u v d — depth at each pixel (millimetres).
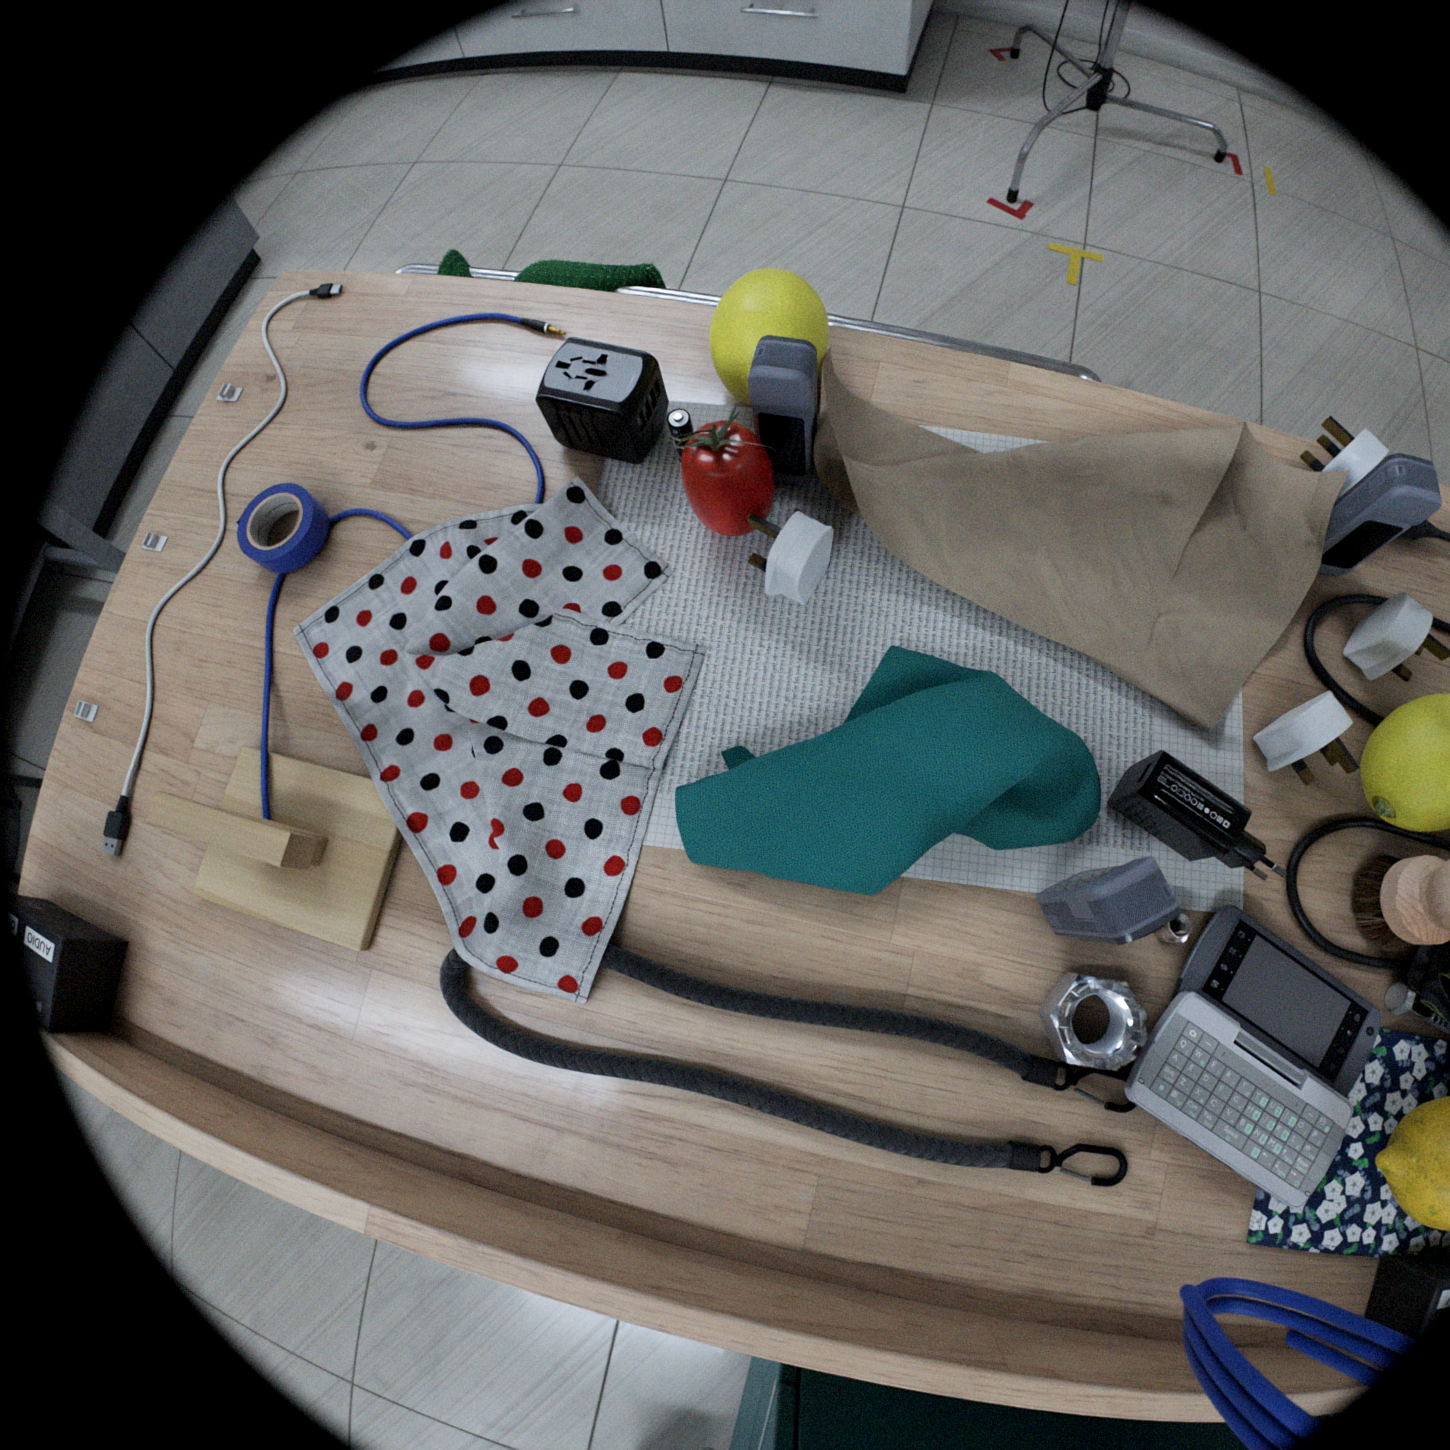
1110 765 417
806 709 424
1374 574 448
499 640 411
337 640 432
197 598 441
